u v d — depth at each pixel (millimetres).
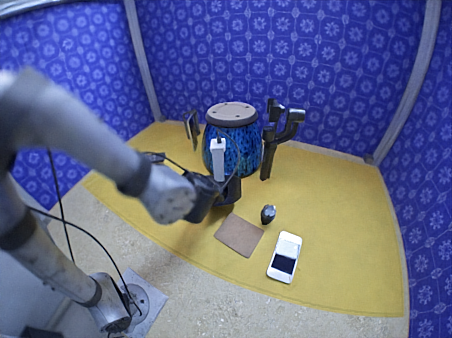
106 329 140
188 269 341
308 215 424
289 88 572
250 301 275
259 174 573
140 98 849
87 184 593
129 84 746
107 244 386
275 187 520
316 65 463
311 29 386
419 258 187
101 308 154
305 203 457
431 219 191
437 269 115
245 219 440
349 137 569
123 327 161
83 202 513
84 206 498
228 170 519
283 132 410
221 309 266
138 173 136
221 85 696
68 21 325
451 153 152
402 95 340
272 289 289
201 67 671
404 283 193
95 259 345
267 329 222
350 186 481
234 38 523
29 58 260
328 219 402
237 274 325
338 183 500
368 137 519
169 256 368
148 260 357
